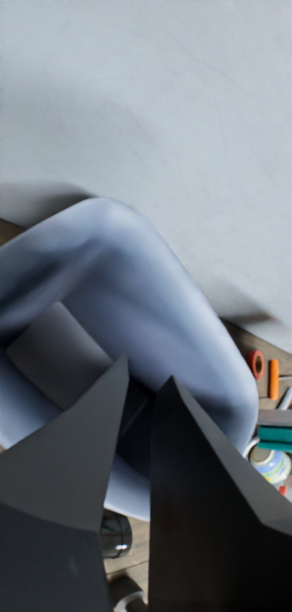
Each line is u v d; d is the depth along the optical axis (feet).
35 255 0.284
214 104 0.266
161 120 0.321
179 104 0.281
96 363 0.734
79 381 0.681
